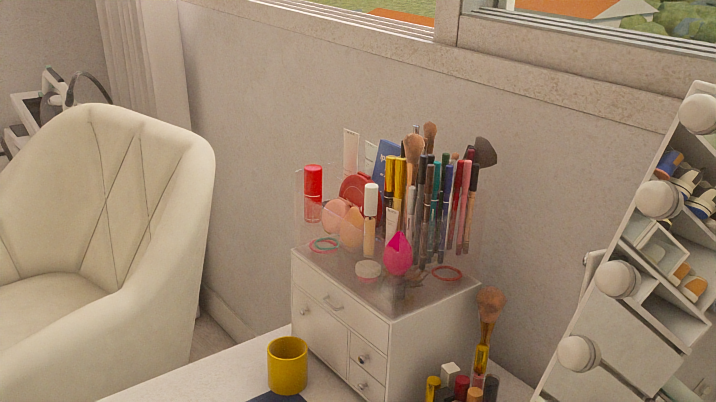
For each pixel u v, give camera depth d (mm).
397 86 1088
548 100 848
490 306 863
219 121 1678
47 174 1327
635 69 761
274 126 1454
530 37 868
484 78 926
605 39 785
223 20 1531
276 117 1437
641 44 751
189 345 1165
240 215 1710
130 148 1236
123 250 1267
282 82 1382
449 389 836
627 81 773
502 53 912
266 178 1543
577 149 835
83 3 1977
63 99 1619
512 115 907
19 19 1885
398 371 852
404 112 1089
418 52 1022
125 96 1965
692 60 707
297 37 1295
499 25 905
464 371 957
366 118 1176
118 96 2063
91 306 956
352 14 1346
